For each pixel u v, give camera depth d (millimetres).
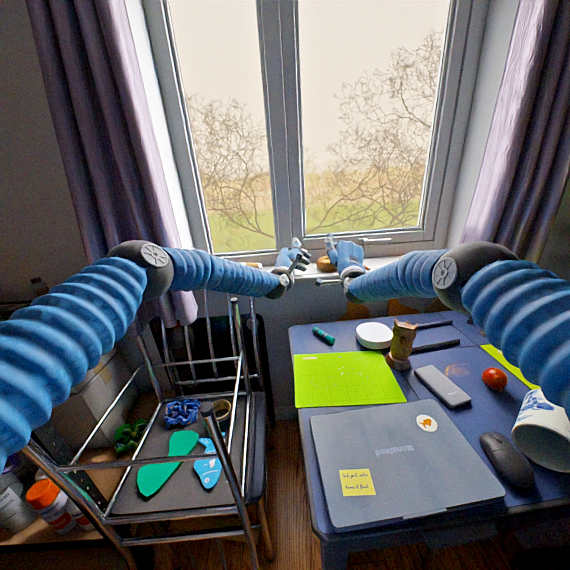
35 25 547
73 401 875
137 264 374
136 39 736
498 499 431
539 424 466
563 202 1024
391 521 417
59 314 258
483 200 889
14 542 713
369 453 515
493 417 591
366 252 1212
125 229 795
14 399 203
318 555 888
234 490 562
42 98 758
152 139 745
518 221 887
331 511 427
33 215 896
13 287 1002
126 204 793
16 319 246
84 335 267
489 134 855
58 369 238
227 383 1244
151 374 888
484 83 914
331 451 524
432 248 1231
